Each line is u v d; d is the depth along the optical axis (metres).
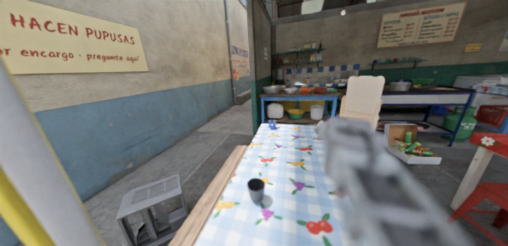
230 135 3.237
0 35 1.180
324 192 0.712
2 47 1.190
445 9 3.286
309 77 4.362
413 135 2.245
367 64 4.020
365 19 3.740
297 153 1.052
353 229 0.149
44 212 0.403
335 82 4.001
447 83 3.672
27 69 1.305
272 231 0.557
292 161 0.966
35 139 0.378
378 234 0.116
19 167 0.361
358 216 0.135
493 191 0.991
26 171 0.368
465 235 1.133
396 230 0.123
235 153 1.675
